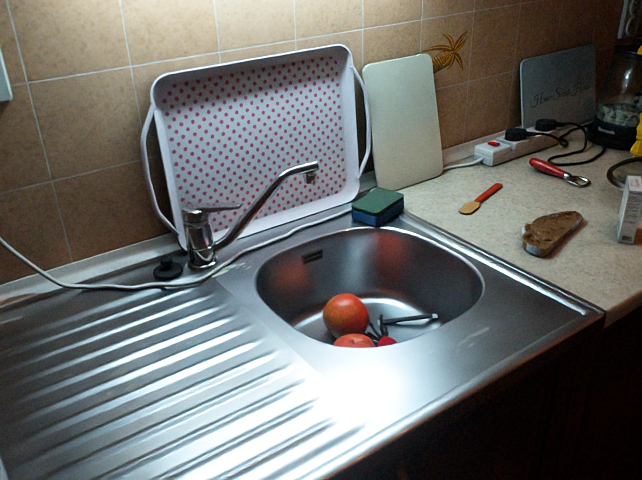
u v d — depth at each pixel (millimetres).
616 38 1698
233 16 1043
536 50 1524
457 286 1096
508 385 820
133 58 973
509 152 1443
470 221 1186
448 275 1112
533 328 890
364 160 1277
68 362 857
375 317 1185
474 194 1295
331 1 1141
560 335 868
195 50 1026
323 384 802
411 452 803
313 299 1190
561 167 1410
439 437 829
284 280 1133
